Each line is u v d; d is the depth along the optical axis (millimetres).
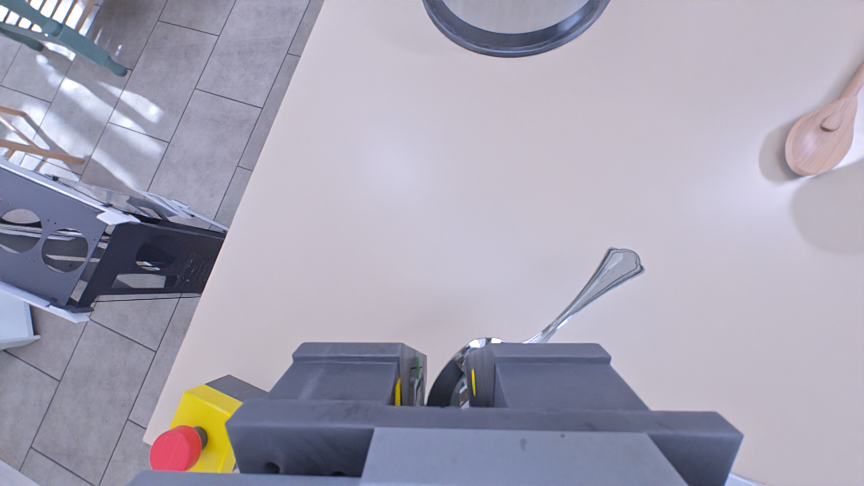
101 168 1317
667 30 306
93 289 675
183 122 1297
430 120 325
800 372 251
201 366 318
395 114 331
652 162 290
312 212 327
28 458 1167
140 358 1167
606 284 186
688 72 298
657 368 265
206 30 1352
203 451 251
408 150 323
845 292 255
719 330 263
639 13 313
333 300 310
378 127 331
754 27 296
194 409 257
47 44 1463
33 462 1162
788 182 273
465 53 331
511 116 314
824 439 243
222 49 1325
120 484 1106
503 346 61
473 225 303
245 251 331
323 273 316
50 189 660
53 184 666
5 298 1236
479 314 290
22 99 1433
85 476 1128
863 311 252
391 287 305
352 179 327
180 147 1281
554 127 307
